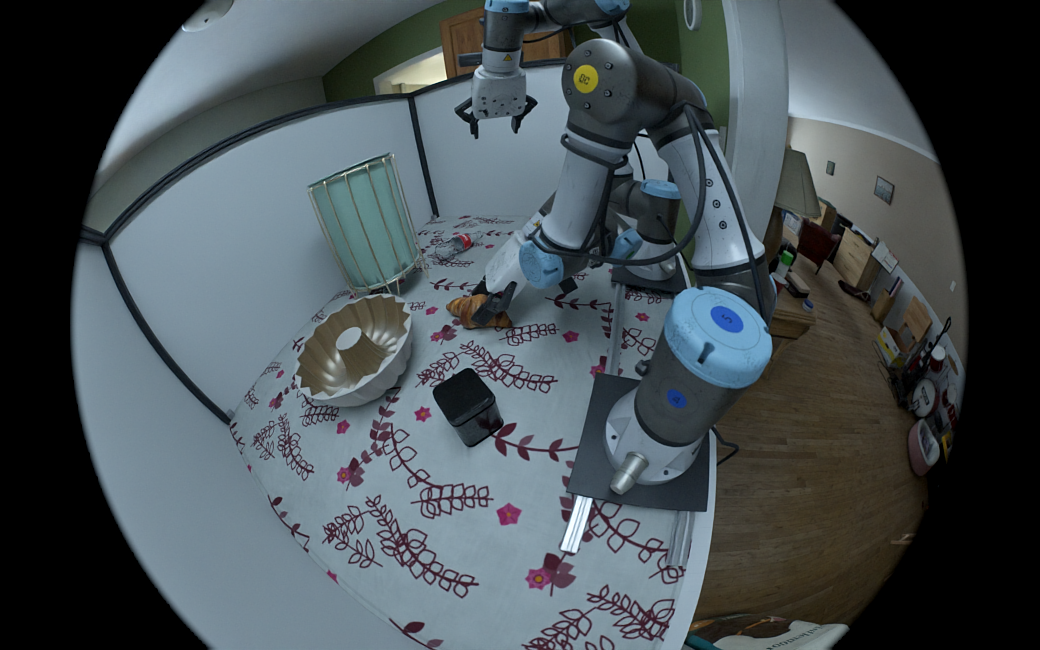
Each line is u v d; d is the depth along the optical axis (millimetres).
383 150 704
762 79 306
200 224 231
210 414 272
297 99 1379
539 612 162
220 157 219
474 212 1010
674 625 113
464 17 799
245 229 358
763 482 734
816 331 1300
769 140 444
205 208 232
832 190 1910
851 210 1511
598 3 144
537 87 598
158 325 155
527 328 494
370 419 369
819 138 1758
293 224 492
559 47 872
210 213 250
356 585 169
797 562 321
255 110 997
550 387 393
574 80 134
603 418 317
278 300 496
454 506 269
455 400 299
